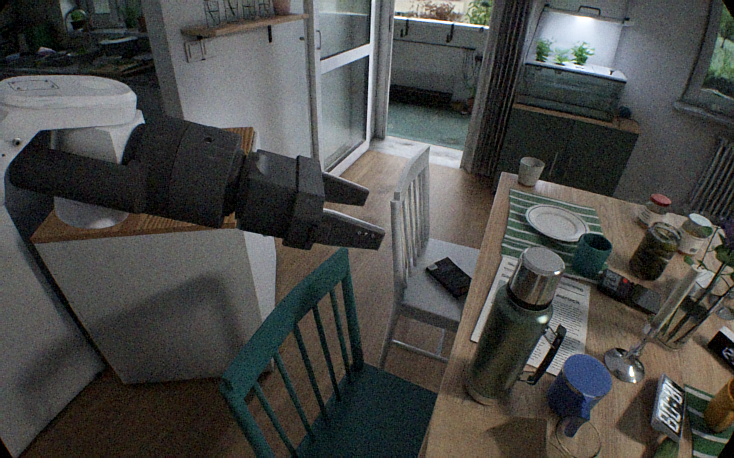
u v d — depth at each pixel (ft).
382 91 10.821
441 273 4.374
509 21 7.231
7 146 0.674
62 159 0.768
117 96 0.852
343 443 2.818
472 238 7.519
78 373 4.325
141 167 0.849
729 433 1.826
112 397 4.417
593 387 1.873
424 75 14.475
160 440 4.040
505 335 1.774
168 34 4.539
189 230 3.355
